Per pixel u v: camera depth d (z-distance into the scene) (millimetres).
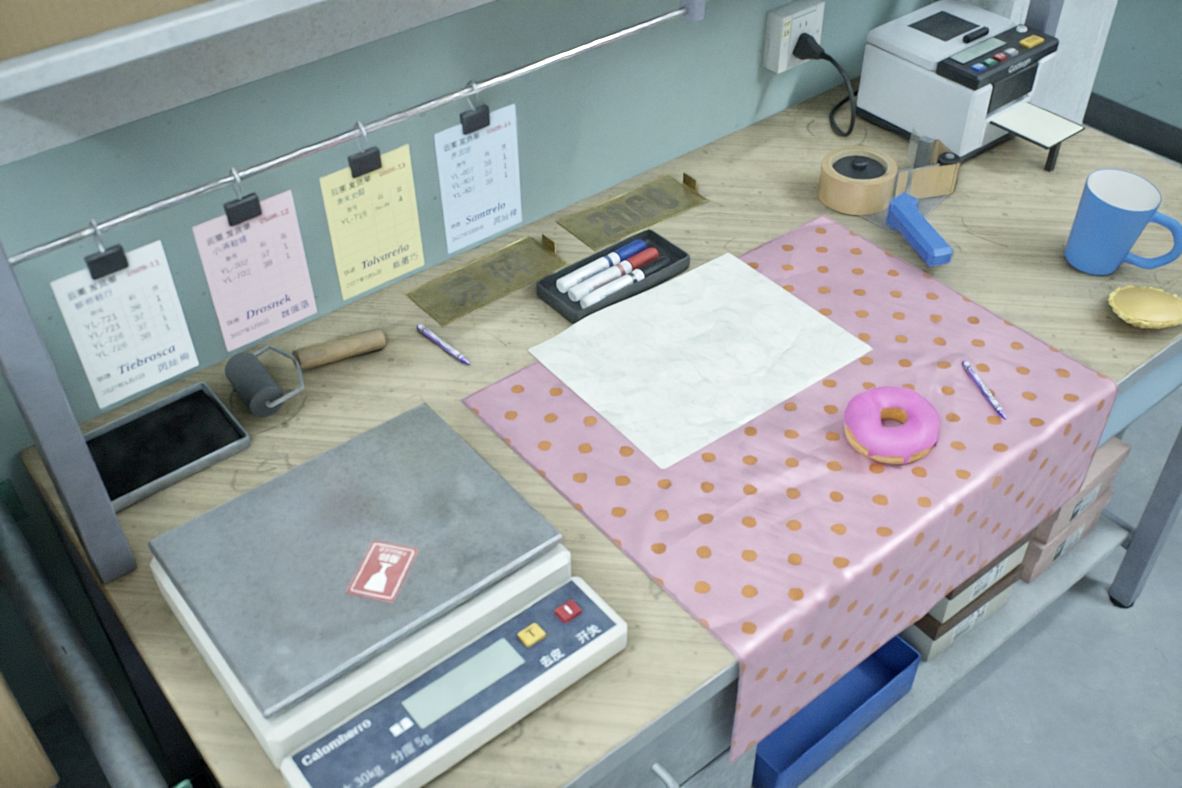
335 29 1274
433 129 1427
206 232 1035
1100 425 1370
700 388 1346
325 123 1327
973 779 1850
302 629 995
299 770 946
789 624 1102
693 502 1216
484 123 1165
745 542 1175
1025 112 1693
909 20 1739
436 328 1439
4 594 1387
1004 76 1640
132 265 1006
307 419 1322
